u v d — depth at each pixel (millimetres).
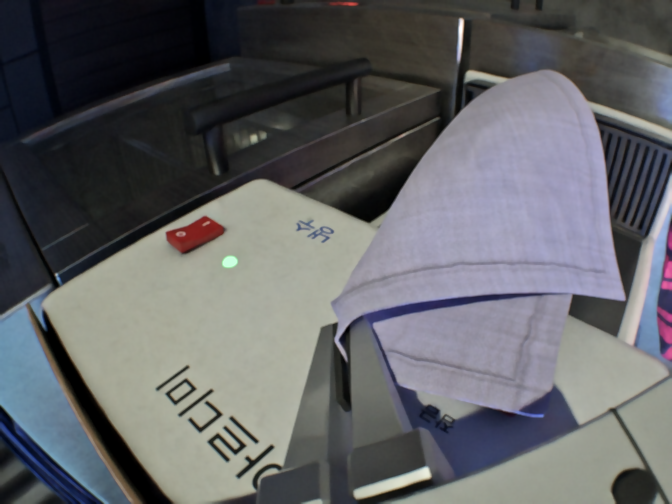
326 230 245
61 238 273
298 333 182
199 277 212
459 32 504
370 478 70
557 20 828
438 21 513
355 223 250
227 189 334
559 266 151
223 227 249
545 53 443
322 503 70
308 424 93
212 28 2066
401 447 73
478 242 144
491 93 220
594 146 183
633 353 163
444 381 116
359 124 435
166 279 211
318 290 204
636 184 410
